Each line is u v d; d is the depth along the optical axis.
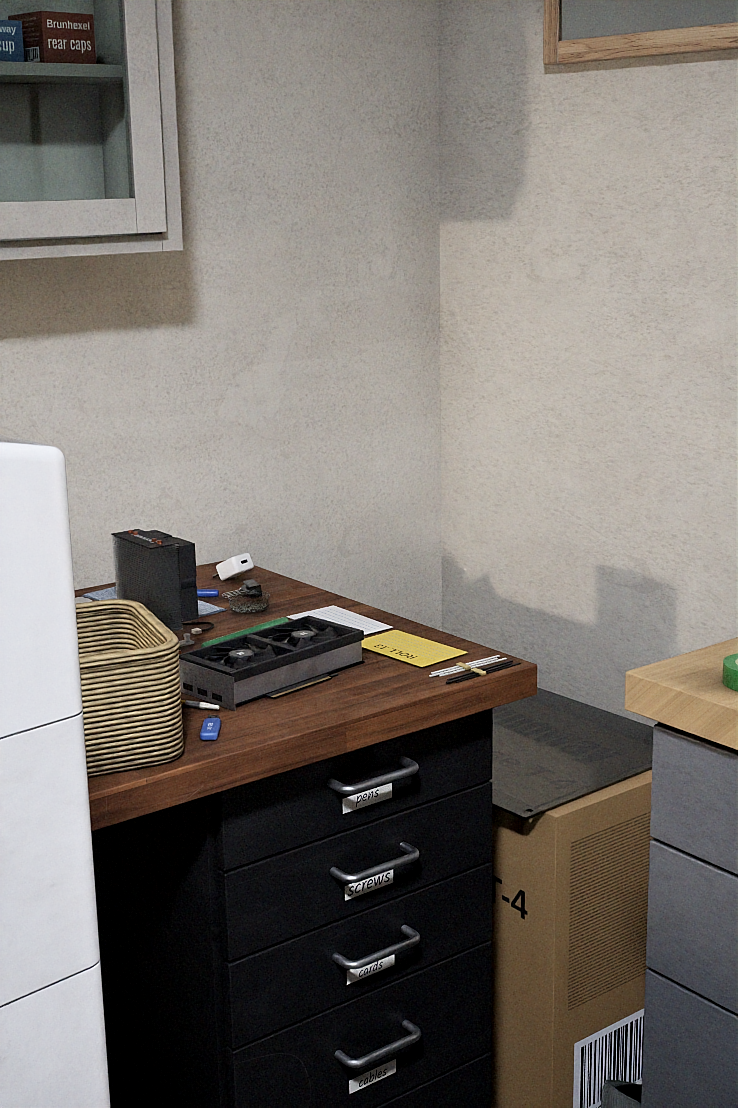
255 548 2.277
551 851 1.890
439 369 2.435
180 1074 1.714
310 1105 1.709
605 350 2.140
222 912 1.587
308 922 1.654
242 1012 1.619
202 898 1.597
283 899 1.625
